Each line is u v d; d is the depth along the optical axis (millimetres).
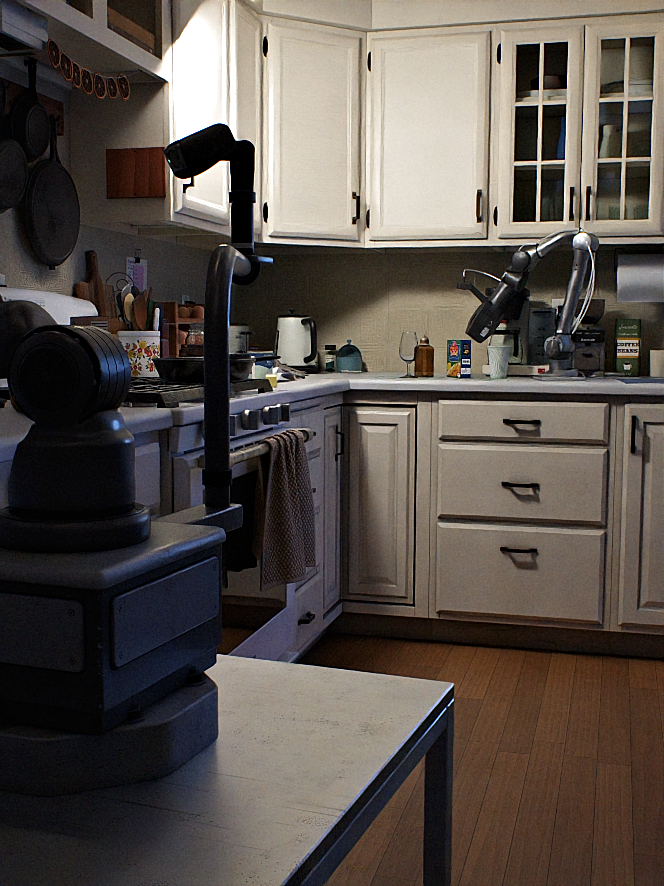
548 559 3586
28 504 879
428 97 3837
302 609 3261
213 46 3247
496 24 3767
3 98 2677
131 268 3473
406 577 3736
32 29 2368
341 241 3911
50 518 881
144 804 813
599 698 3214
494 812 2447
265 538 2574
